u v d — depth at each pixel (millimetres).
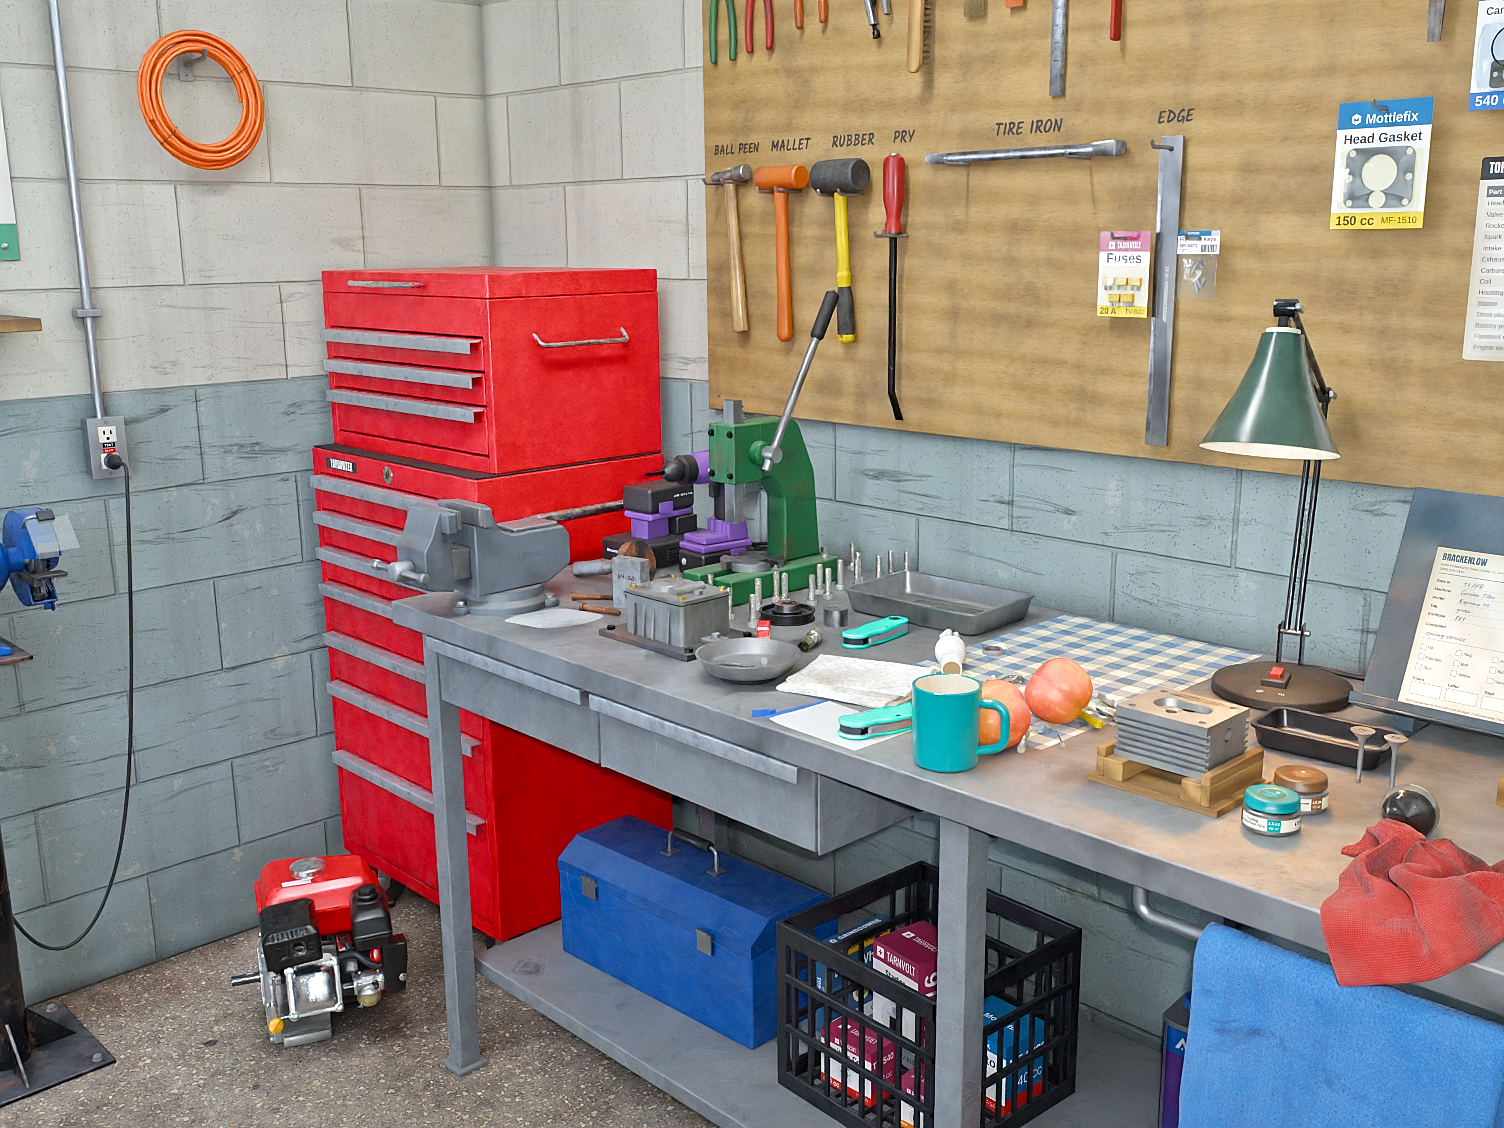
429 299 2754
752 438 2418
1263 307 2017
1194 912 2282
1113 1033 2394
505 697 2323
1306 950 2151
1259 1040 1403
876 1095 2087
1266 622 2111
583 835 2670
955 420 2444
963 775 1649
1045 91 2213
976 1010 1728
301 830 3263
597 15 2970
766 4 2576
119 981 2995
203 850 3105
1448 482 1874
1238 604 2139
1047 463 2344
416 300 2789
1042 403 2311
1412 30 1816
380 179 3150
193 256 2893
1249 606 2126
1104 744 1618
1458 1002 1996
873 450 2614
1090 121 2165
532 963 2646
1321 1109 1365
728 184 2708
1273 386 1647
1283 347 1659
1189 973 2307
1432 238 1839
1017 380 2339
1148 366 2162
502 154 3288
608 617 2350
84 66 2697
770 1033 2381
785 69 2594
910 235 2449
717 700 1924
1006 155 2265
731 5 2644
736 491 2438
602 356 2817
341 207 3097
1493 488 1835
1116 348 2197
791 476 2509
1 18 2588
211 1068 2677
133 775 2972
